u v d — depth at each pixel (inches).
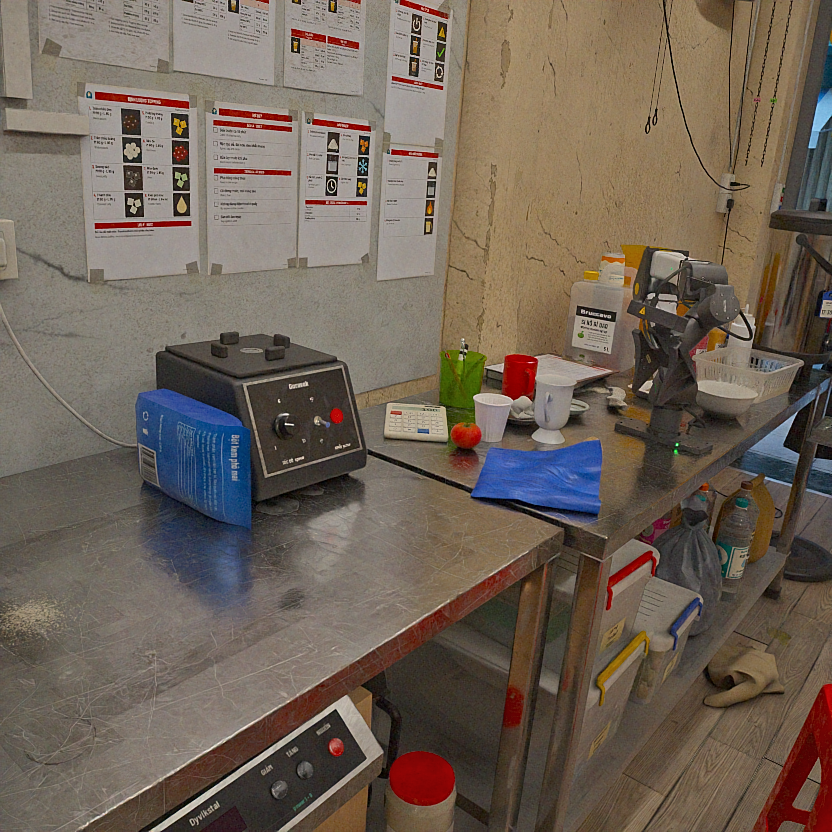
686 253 64.27
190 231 53.01
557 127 86.81
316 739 37.03
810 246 81.79
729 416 69.05
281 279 60.64
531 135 74.68
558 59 83.45
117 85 46.33
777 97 128.06
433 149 70.72
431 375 80.03
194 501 42.96
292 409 46.30
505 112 70.43
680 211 121.53
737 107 130.08
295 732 36.64
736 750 73.09
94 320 49.20
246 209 56.19
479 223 73.91
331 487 48.52
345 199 63.68
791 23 124.30
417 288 74.28
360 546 41.31
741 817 65.04
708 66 116.02
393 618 34.93
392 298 71.77
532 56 71.49
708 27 112.47
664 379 54.81
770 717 78.12
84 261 47.65
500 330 79.40
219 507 42.28
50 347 47.36
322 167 60.82
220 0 50.09
